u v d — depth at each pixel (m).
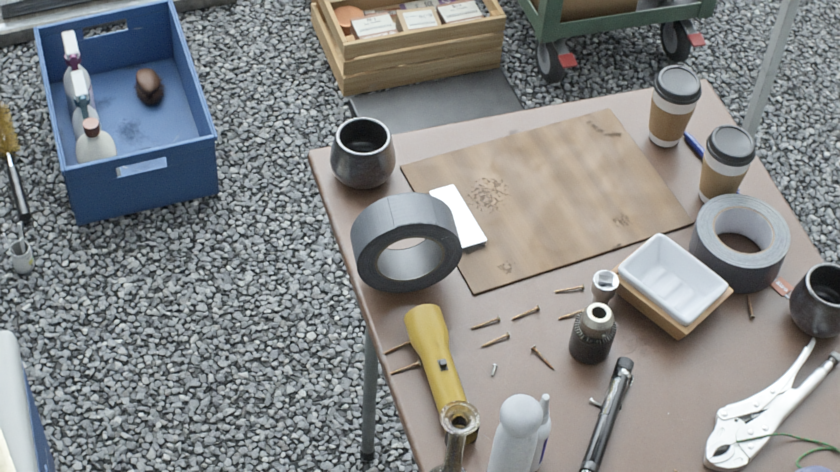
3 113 2.657
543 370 1.433
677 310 1.468
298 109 2.696
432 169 1.624
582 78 2.799
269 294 2.374
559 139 1.671
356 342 2.307
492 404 1.400
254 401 2.213
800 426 1.394
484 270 1.520
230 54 2.804
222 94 2.717
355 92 2.724
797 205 2.587
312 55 2.813
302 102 2.710
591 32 2.665
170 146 2.370
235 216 2.494
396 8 2.905
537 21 2.626
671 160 1.662
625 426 1.388
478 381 1.420
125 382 2.223
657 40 2.906
